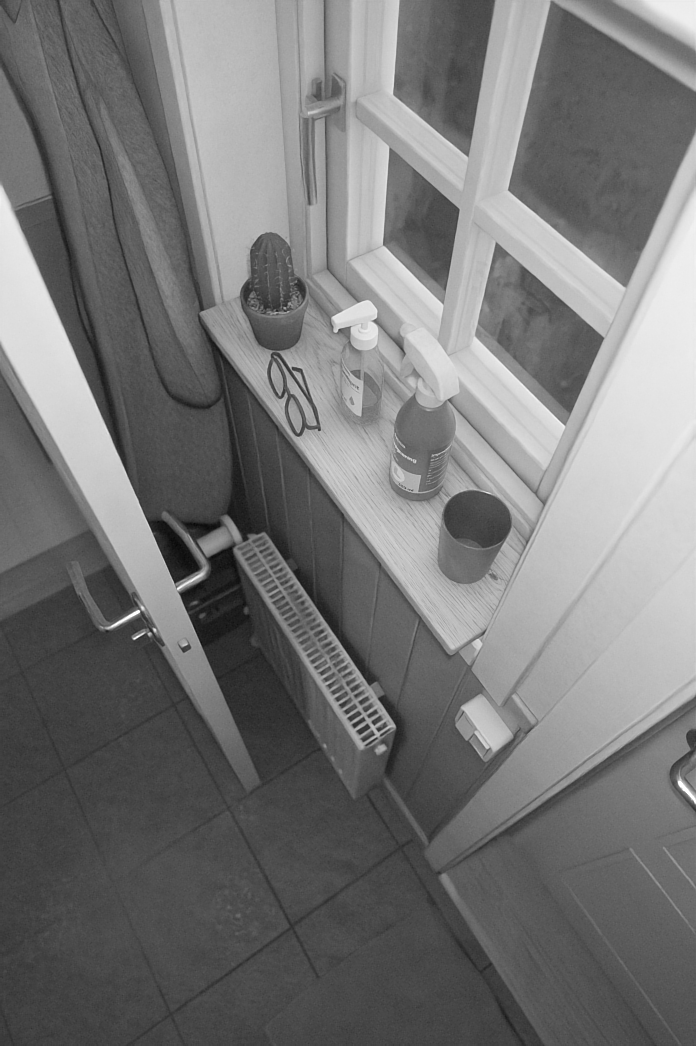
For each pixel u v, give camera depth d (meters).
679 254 0.339
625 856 1.208
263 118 0.860
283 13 0.760
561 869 1.533
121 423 1.308
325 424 0.925
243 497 1.634
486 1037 1.541
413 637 1.028
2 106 1.090
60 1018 1.562
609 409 0.431
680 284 0.346
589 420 0.467
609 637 0.577
